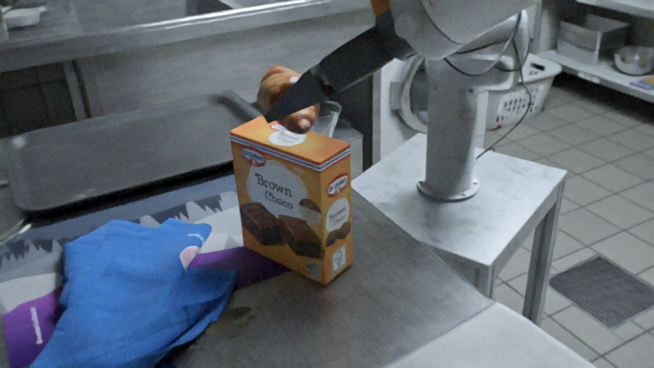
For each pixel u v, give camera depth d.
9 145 1.176
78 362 0.662
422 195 1.254
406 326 0.736
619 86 3.273
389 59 0.532
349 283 0.809
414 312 0.757
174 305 0.769
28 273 0.850
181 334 0.731
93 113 1.968
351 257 0.837
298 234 0.797
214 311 0.760
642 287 2.136
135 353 0.675
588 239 2.390
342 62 0.517
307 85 0.534
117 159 1.140
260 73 2.199
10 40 1.875
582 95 3.662
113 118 1.278
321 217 0.755
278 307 0.773
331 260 0.799
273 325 0.745
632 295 2.105
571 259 2.284
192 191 1.033
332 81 0.524
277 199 0.795
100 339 0.710
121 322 0.735
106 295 0.773
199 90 2.113
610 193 2.682
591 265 2.253
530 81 3.224
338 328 0.737
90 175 1.089
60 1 2.317
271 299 0.787
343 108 2.861
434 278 0.813
